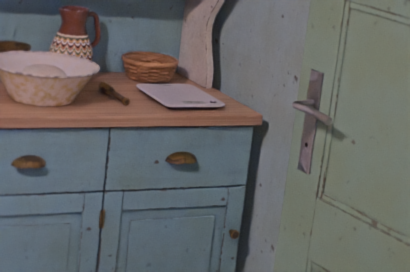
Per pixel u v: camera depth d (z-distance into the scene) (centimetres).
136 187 267.1
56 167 255.8
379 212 212.5
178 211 275.3
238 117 273.0
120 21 301.5
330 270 224.9
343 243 221.1
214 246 283.2
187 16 307.6
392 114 208.1
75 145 256.5
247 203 291.7
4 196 251.9
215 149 274.2
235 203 281.5
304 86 229.4
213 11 294.0
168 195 271.8
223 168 276.9
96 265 268.1
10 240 256.0
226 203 280.3
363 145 215.6
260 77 284.5
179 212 275.5
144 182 267.7
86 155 258.5
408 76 203.9
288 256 236.8
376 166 212.6
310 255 230.3
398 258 207.5
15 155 250.3
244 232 293.4
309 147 228.2
